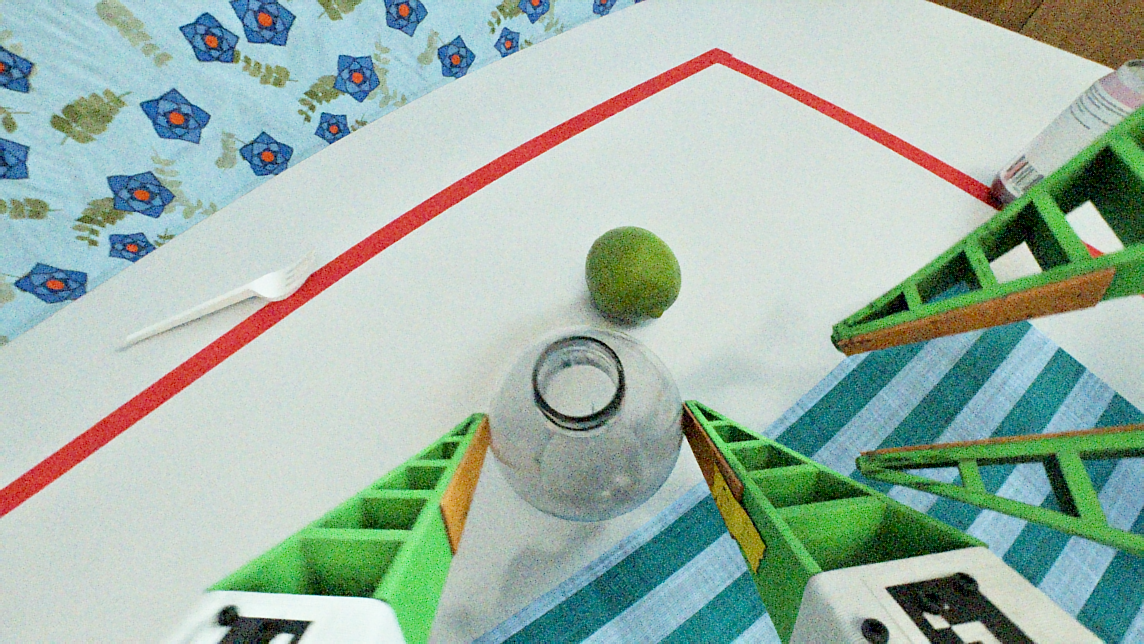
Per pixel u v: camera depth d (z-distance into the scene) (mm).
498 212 340
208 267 343
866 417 229
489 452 240
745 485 76
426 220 343
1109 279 52
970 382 232
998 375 233
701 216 321
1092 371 228
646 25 509
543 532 216
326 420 258
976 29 476
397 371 272
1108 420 210
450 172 373
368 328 292
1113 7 763
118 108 278
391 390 265
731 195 331
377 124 433
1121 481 193
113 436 262
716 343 264
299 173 402
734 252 300
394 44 393
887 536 65
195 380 281
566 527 216
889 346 82
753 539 71
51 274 315
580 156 369
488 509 224
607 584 199
